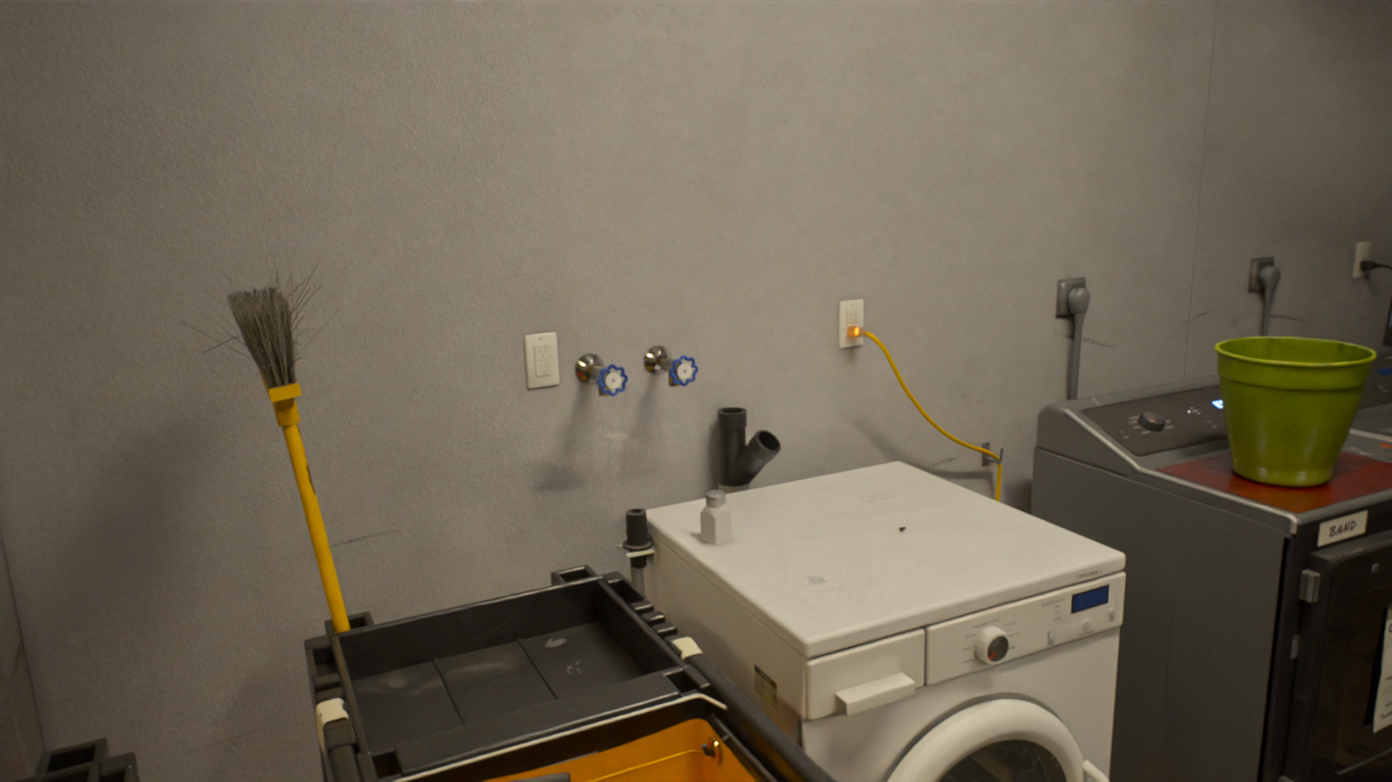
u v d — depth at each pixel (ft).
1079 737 6.060
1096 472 7.877
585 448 7.097
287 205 5.938
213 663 6.268
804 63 7.260
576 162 6.658
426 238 6.328
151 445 5.871
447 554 6.801
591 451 7.122
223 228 5.813
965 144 8.040
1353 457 7.599
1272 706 6.758
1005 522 6.450
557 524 7.117
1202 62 9.019
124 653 6.030
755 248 7.383
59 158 5.401
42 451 5.635
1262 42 9.298
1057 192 8.569
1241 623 6.887
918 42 7.654
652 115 6.828
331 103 5.934
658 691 4.434
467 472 6.749
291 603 6.406
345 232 6.109
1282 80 9.523
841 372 7.945
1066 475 8.168
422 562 6.734
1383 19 9.983
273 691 6.467
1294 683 6.767
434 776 3.978
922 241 8.042
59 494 5.714
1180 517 7.223
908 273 8.044
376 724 4.722
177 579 6.079
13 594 5.715
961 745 5.389
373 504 6.512
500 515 6.914
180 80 5.575
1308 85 9.697
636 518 6.555
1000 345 8.627
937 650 5.367
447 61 6.174
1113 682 6.100
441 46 6.142
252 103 5.752
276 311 4.547
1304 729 6.744
